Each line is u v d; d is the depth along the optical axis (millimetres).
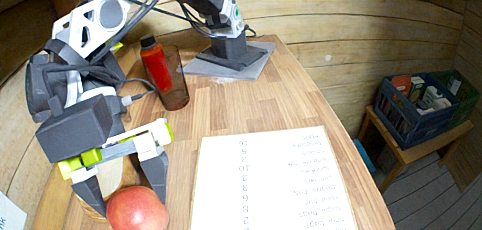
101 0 165
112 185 243
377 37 747
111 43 174
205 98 456
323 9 663
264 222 236
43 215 194
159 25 643
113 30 194
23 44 202
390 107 813
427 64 863
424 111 692
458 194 800
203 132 377
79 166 212
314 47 767
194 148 351
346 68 846
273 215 242
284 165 298
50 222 204
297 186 269
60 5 275
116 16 190
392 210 935
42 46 259
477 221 549
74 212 256
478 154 659
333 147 315
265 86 464
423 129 667
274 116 388
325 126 352
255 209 252
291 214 239
